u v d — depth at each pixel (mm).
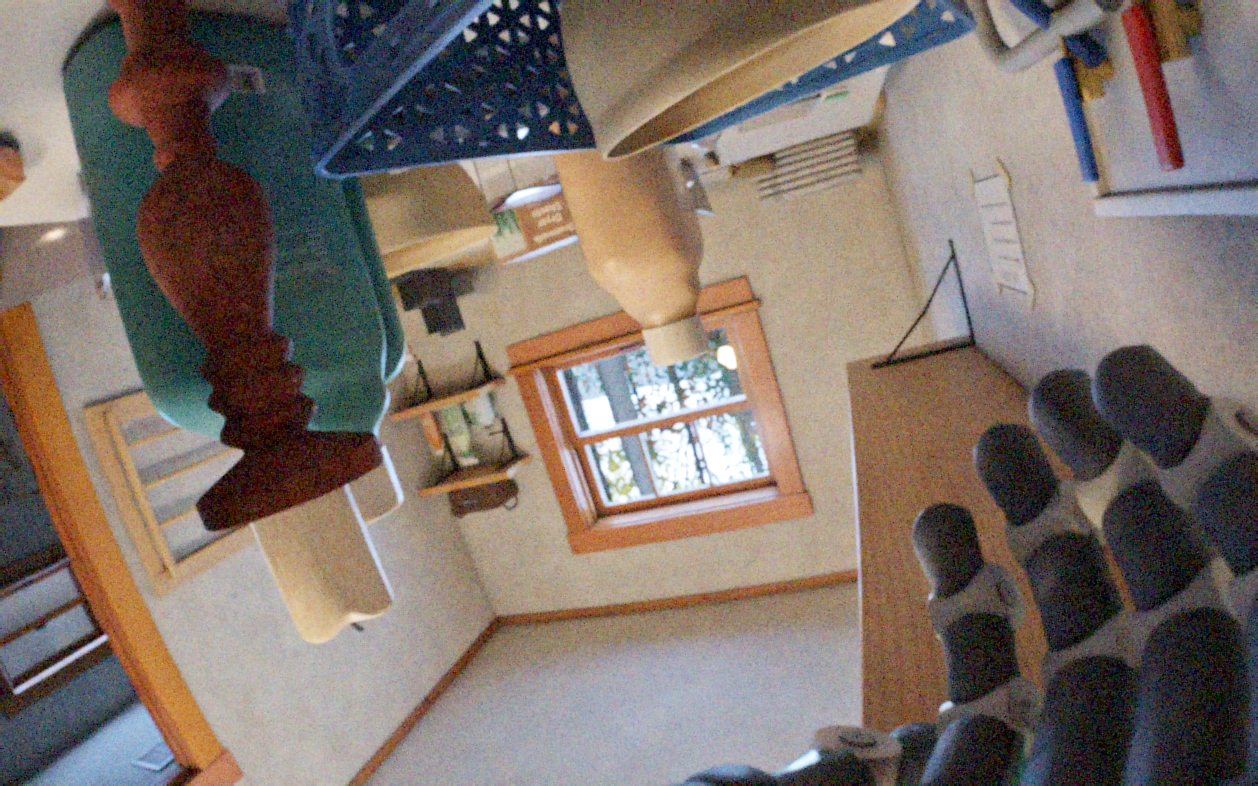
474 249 2046
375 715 2195
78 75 231
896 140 1538
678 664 2303
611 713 2121
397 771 2068
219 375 200
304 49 213
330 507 217
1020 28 498
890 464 780
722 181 2181
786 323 2314
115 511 1503
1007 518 77
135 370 1642
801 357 2331
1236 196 255
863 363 1373
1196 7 243
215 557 1754
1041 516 72
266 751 1737
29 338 1337
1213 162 277
